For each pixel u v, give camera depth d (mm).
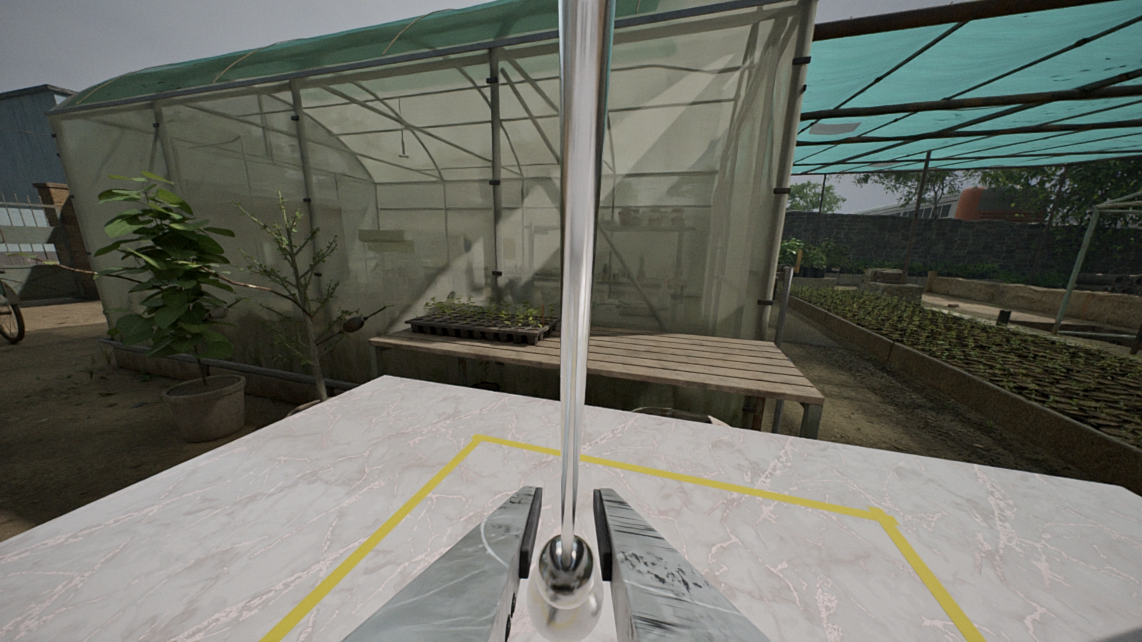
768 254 1441
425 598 51
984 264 11394
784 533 522
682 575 59
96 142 2602
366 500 568
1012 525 549
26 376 2894
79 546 475
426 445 724
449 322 1307
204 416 1981
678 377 940
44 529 501
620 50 1448
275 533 501
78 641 365
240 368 2633
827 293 8099
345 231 2083
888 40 2046
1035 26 1893
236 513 536
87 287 6239
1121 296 6084
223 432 2061
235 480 608
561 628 98
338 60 1866
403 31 1869
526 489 100
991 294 8538
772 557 480
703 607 51
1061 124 4419
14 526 1420
